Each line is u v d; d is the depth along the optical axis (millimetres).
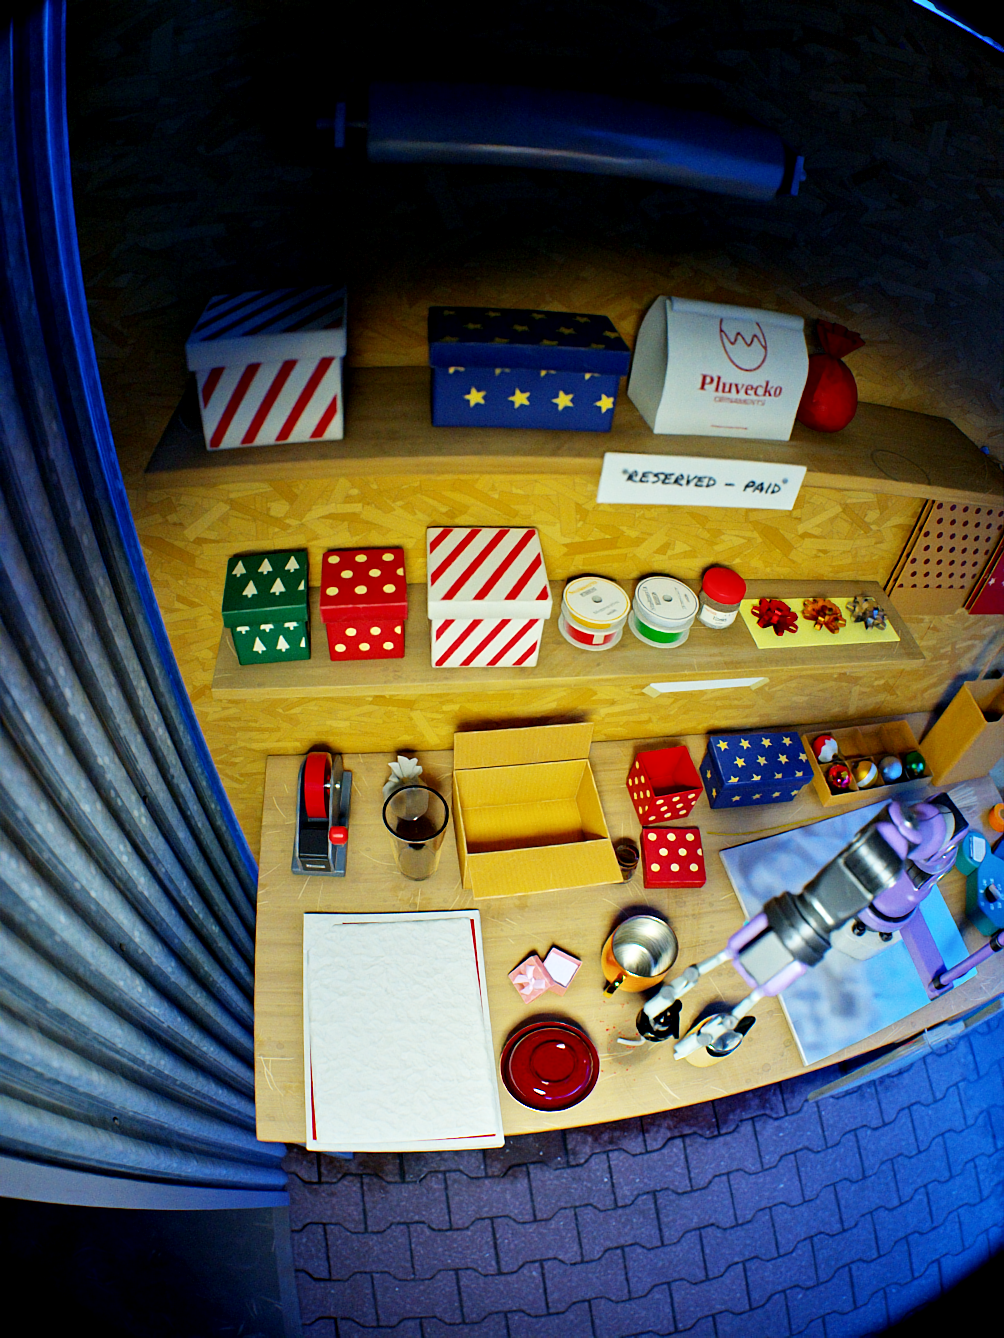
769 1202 1273
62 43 399
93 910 677
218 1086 967
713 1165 1365
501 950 939
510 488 825
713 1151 1394
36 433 582
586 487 834
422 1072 793
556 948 945
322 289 577
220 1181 866
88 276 558
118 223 525
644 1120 1465
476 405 590
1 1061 407
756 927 495
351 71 455
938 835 563
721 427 628
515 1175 1357
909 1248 1091
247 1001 1275
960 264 617
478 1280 1145
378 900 979
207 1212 1187
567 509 855
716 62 466
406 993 870
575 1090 729
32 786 551
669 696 1146
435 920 950
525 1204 1300
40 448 595
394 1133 730
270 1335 963
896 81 455
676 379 586
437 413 593
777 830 1095
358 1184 1310
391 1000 861
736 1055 829
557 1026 809
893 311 672
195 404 625
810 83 473
